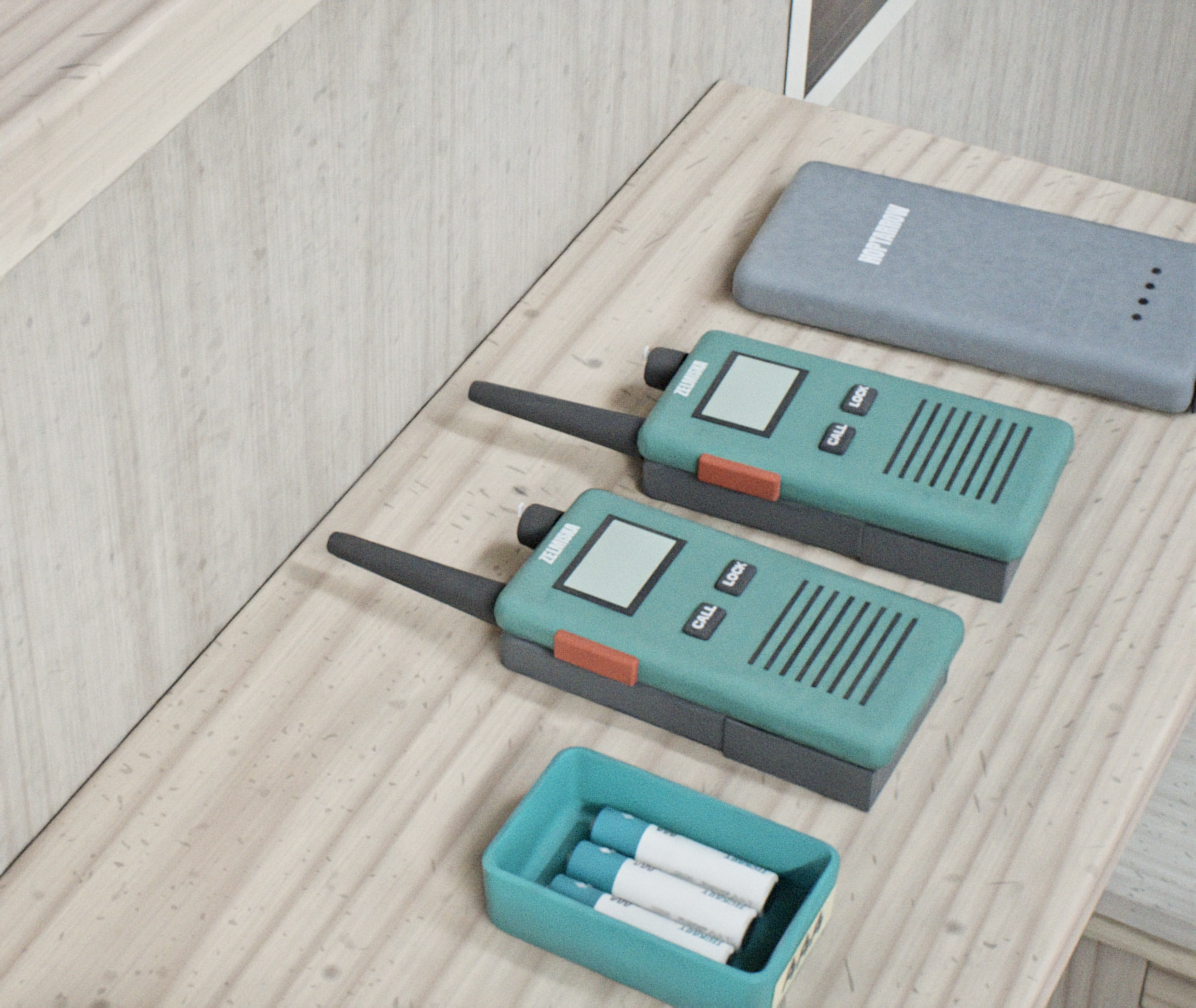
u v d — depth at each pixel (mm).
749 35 947
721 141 898
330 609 729
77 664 666
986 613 716
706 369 763
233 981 631
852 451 732
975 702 691
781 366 761
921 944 631
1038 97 1323
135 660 691
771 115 909
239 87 652
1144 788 673
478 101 771
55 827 672
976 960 626
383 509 760
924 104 1158
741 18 935
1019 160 881
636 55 863
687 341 814
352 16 691
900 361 802
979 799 665
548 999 623
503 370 807
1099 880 653
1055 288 799
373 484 769
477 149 780
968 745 679
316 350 728
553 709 696
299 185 693
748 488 733
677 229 860
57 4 358
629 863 636
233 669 713
